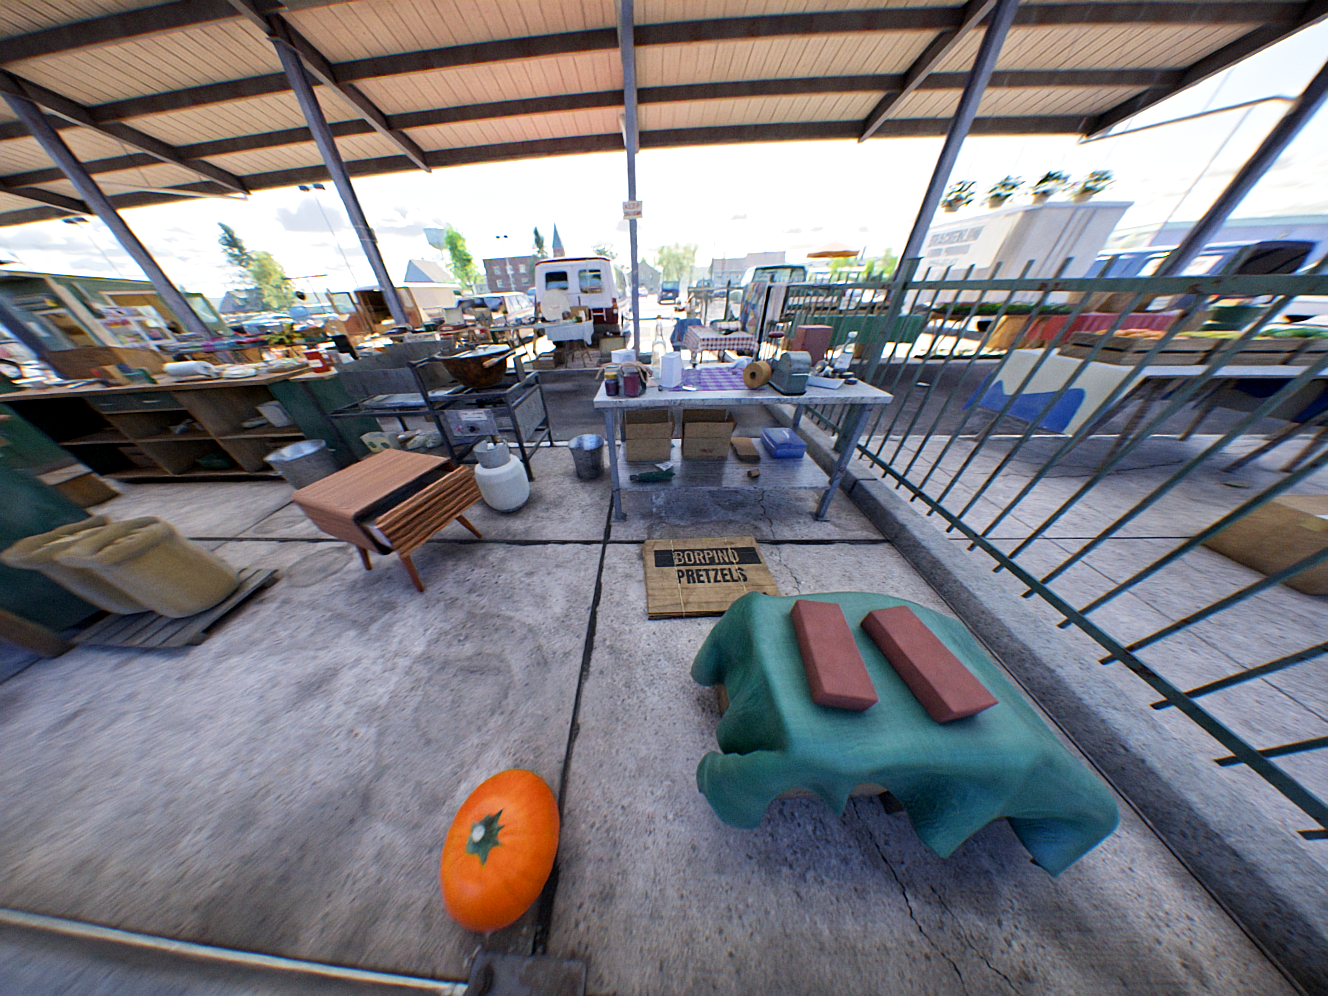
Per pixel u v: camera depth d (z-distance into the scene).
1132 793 0.744
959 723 0.495
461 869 0.557
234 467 2.474
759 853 0.719
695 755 0.888
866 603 0.699
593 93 5.207
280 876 0.701
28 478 1.135
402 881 0.696
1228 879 0.602
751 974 0.581
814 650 0.561
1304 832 0.556
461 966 0.598
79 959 0.536
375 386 1.901
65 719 0.992
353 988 0.557
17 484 1.112
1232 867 0.598
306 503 1.184
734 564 1.464
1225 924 0.583
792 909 0.645
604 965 0.596
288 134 5.584
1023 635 1.009
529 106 5.326
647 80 5.005
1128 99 5.262
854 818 0.759
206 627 1.244
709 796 0.671
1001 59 4.612
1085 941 0.583
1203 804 0.649
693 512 1.868
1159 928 0.587
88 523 1.197
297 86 3.999
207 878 0.697
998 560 1.136
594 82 5.009
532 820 0.627
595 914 0.652
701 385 1.482
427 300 10.120
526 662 1.140
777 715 0.540
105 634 1.207
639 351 6.145
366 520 1.335
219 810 0.800
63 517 1.213
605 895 0.674
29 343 6.419
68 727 0.971
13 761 0.891
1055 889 0.641
